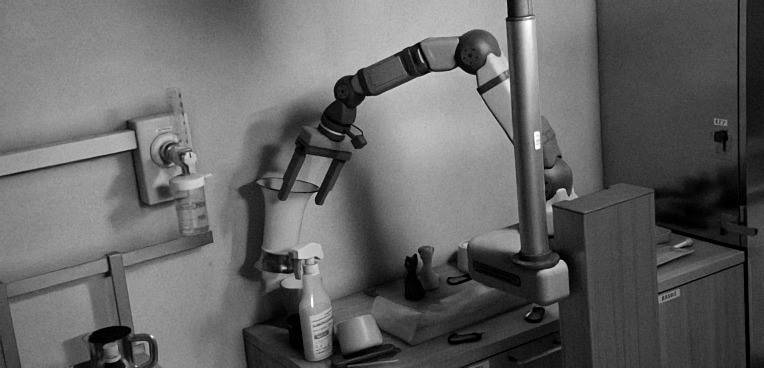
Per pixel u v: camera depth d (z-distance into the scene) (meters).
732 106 2.609
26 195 2.164
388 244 2.684
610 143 2.999
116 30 2.206
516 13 1.800
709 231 2.762
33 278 2.156
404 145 2.658
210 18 2.314
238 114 2.390
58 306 2.240
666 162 2.834
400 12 2.583
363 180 2.608
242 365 2.509
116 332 2.183
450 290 2.590
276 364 2.353
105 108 2.221
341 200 2.582
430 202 2.735
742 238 2.678
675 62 2.730
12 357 2.149
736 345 2.714
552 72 2.889
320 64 2.485
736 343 2.712
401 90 2.624
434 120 2.697
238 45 2.361
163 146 2.216
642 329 2.020
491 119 2.800
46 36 2.132
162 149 2.214
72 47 2.163
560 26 2.876
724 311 2.666
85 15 2.167
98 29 2.186
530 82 1.827
